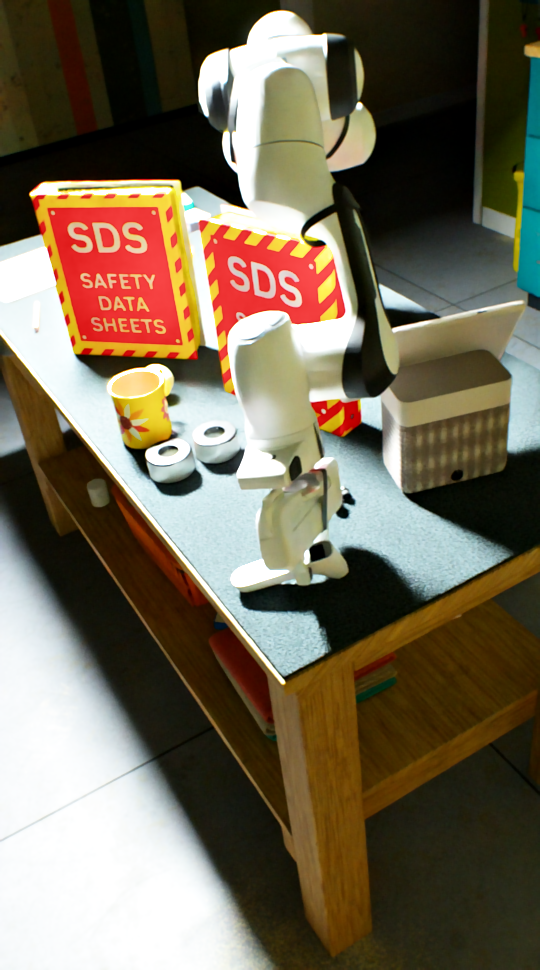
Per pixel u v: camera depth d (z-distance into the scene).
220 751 1.939
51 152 5.665
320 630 1.091
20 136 5.520
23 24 5.230
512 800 1.768
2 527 2.658
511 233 3.846
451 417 1.203
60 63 5.431
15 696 2.131
